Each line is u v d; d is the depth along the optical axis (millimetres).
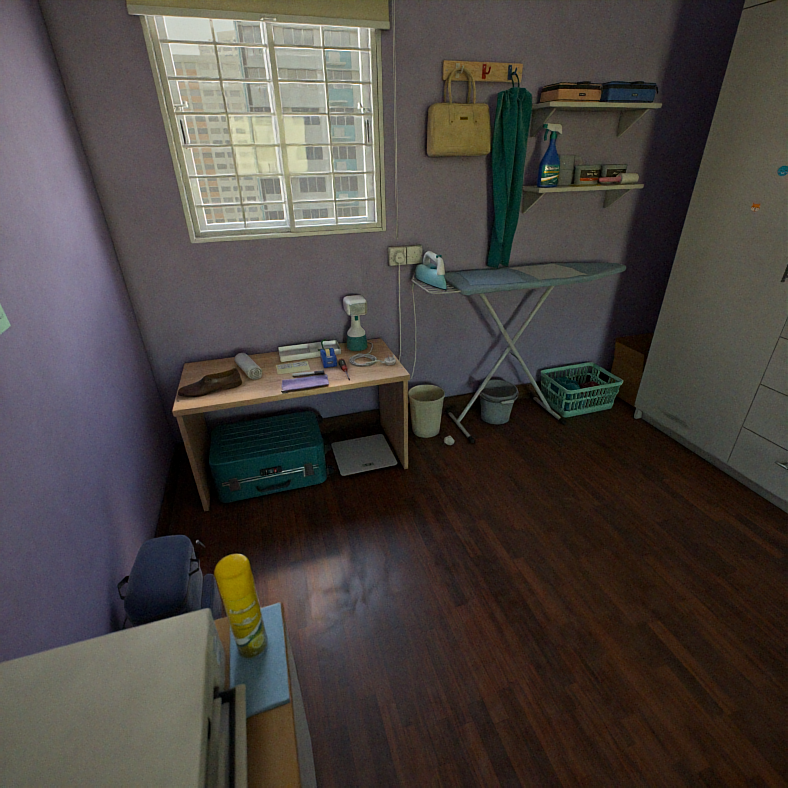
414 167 2107
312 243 2121
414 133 2041
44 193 1308
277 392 1895
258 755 691
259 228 2047
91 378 1426
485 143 2047
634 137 2378
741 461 2091
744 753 1202
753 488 2118
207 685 668
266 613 902
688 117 2421
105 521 1355
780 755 1197
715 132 1969
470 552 1819
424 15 1851
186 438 1861
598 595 1635
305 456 2106
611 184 2314
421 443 2506
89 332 1471
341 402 2561
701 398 2237
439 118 1952
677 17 2166
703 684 1359
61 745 579
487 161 2199
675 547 1827
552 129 2068
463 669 1408
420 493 2138
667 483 2177
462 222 2300
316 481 2192
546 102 1990
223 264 2044
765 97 1764
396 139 1983
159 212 1878
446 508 2046
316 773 1177
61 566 1069
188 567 1366
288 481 2127
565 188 2173
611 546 1836
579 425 2647
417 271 2232
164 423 2223
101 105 1670
